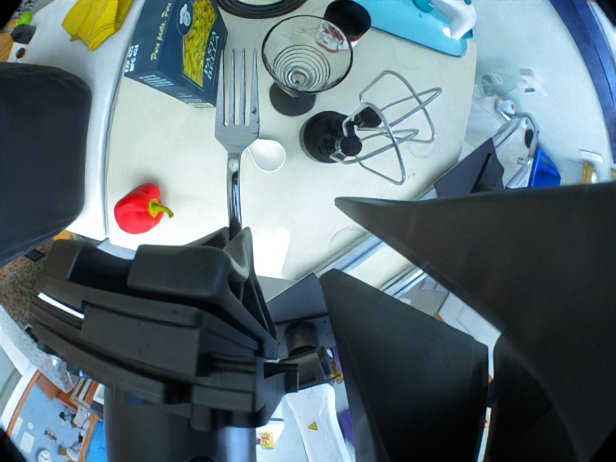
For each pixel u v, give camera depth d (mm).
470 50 293
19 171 107
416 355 55
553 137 462
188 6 112
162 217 335
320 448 189
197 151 310
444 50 279
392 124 106
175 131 291
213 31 191
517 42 218
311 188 360
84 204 293
